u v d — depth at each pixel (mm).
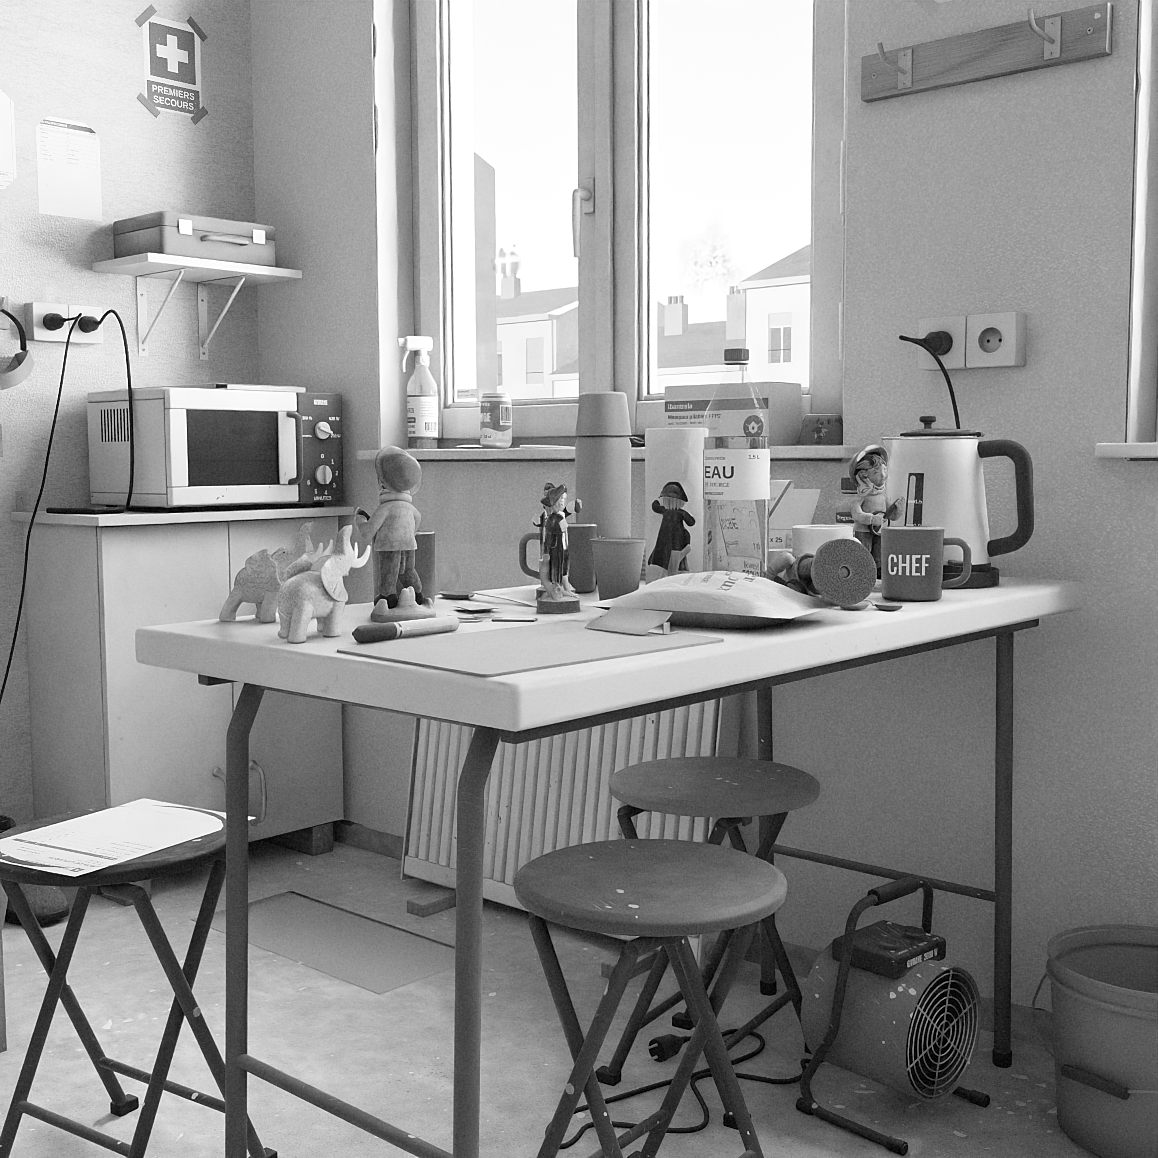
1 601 2976
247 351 3404
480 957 1282
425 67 3079
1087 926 2004
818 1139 1881
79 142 3051
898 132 2233
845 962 1888
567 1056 2145
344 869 3121
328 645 1389
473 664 1238
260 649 1388
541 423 2915
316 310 3264
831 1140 1878
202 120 3276
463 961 1274
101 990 2419
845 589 1532
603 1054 2151
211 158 3300
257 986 2434
